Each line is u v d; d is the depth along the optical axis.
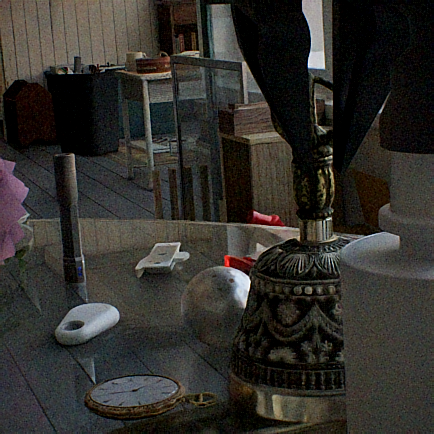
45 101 7.048
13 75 7.400
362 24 0.465
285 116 0.443
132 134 7.223
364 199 2.822
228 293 0.550
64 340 0.585
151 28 7.672
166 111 7.289
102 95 6.427
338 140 0.467
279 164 2.809
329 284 0.465
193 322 0.555
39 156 6.642
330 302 0.466
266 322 0.476
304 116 0.445
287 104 0.440
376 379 0.361
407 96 0.354
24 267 0.762
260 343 0.477
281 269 0.474
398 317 0.349
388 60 0.439
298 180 0.481
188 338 0.587
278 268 0.475
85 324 0.592
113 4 7.549
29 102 7.010
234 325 0.551
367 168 2.865
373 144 2.815
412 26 0.357
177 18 7.406
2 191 0.653
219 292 0.550
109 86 6.467
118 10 7.568
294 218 2.850
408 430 0.356
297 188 0.482
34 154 6.745
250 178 2.805
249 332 0.486
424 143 0.348
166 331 0.602
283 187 2.824
